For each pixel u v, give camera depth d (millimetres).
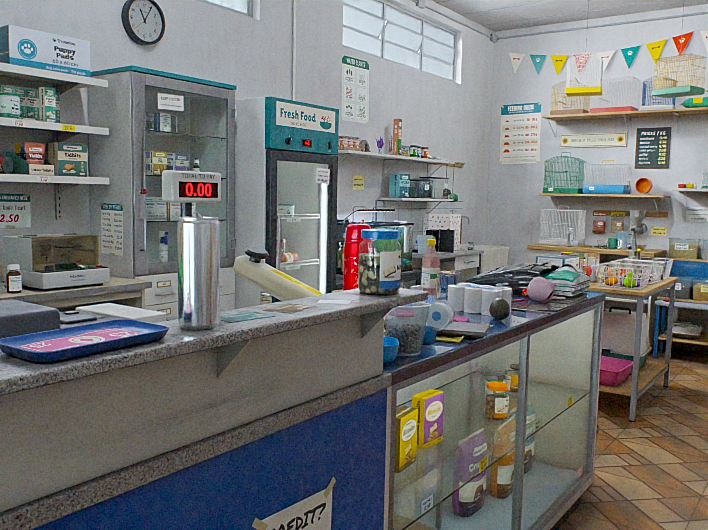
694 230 5876
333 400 1293
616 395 4535
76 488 862
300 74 4484
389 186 5351
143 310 1458
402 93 5516
